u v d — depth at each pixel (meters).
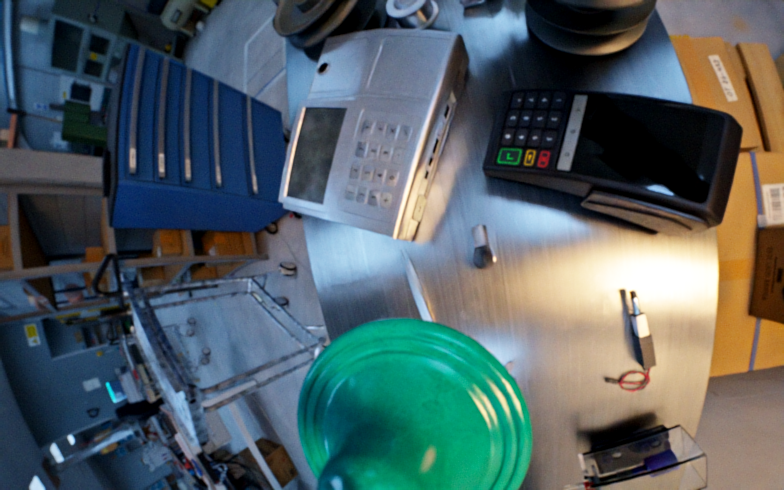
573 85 0.156
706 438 0.367
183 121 0.560
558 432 0.246
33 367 1.409
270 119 0.949
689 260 0.161
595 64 0.142
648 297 0.183
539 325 0.226
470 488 0.074
